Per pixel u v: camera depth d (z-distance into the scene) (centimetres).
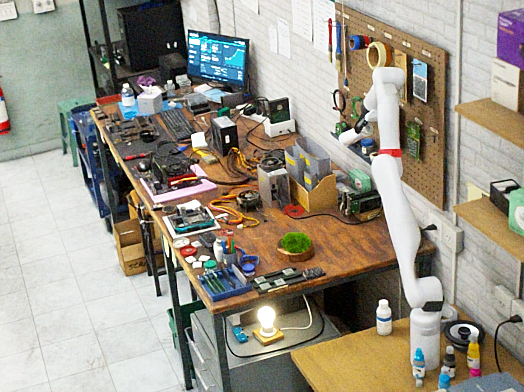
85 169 573.9
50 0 624.8
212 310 289.7
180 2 572.9
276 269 305.6
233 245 305.7
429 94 280.9
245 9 446.8
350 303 396.2
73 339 441.2
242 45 443.2
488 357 272.8
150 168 397.5
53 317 462.3
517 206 219.2
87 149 510.6
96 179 520.4
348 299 394.9
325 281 297.2
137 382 402.4
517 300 260.8
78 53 650.6
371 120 287.8
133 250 481.1
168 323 441.7
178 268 461.3
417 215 314.9
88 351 430.0
